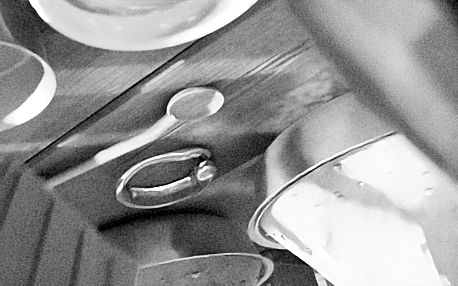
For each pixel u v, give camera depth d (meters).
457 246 0.380
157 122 0.363
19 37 0.244
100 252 0.086
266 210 0.416
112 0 0.259
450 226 0.380
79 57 0.303
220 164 0.456
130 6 0.264
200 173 0.416
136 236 0.468
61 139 0.371
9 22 0.244
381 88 0.051
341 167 0.373
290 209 0.391
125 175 0.400
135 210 0.489
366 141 0.351
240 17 0.312
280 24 0.323
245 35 0.323
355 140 0.361
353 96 0.380
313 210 0.386
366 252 0.387
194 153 0.410
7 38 0.239
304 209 0.388
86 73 0.316
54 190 0.421
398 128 0.065
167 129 0.365
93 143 0.380
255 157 0.467
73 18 0.249
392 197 0.369
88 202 0.453
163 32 0.272
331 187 0.377
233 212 0.552
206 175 0.418
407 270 0.377
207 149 0.428
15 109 0.285
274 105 0.398
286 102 0.399
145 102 0.355
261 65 0.353
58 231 0.079
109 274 0.083
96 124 0.361
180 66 0.332
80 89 0.327
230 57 0.338
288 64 0.359
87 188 0.432
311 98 0.403
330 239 0.392
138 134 0.367
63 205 0.084
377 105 0.065
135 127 0.376
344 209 0.388
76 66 0.309
